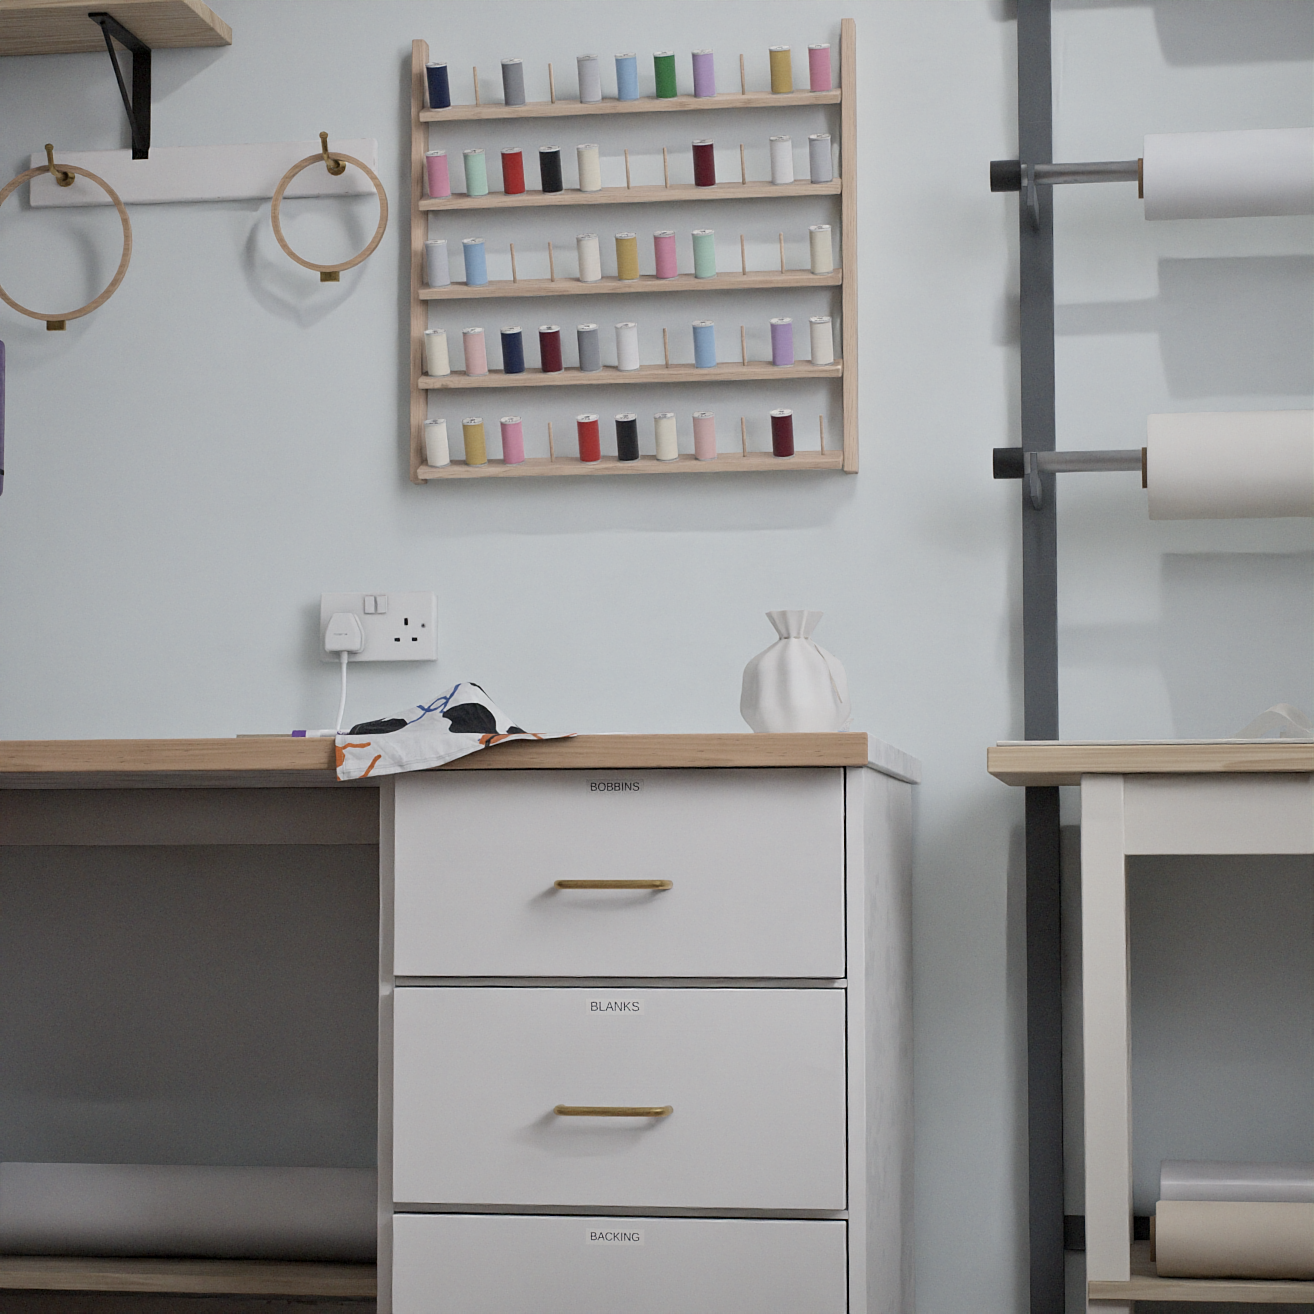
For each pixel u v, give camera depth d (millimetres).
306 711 3830
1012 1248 3635
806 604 3733
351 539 3837
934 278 3736
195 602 3865
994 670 3689
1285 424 3469
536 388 3811
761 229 3777
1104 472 3684
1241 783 3206
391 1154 3136
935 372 3727
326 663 3830
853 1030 3066
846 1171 3164
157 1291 3467
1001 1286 3634
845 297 3723
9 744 3177
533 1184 3091
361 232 3864
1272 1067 3600
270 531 3855
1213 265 3680
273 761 3128
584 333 3732
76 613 3891
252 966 3818
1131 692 3659
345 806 3733
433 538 3819
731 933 3075
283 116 3893
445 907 3127
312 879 3813
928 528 3715
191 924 3835
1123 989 3198
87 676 3882
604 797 3108
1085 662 3671
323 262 3869
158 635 3870
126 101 3848
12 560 3910
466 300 3834
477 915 3121
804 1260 3039
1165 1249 3180
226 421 3876
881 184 3756
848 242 3727
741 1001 3069
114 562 3887
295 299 3872
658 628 3762
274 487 3859
